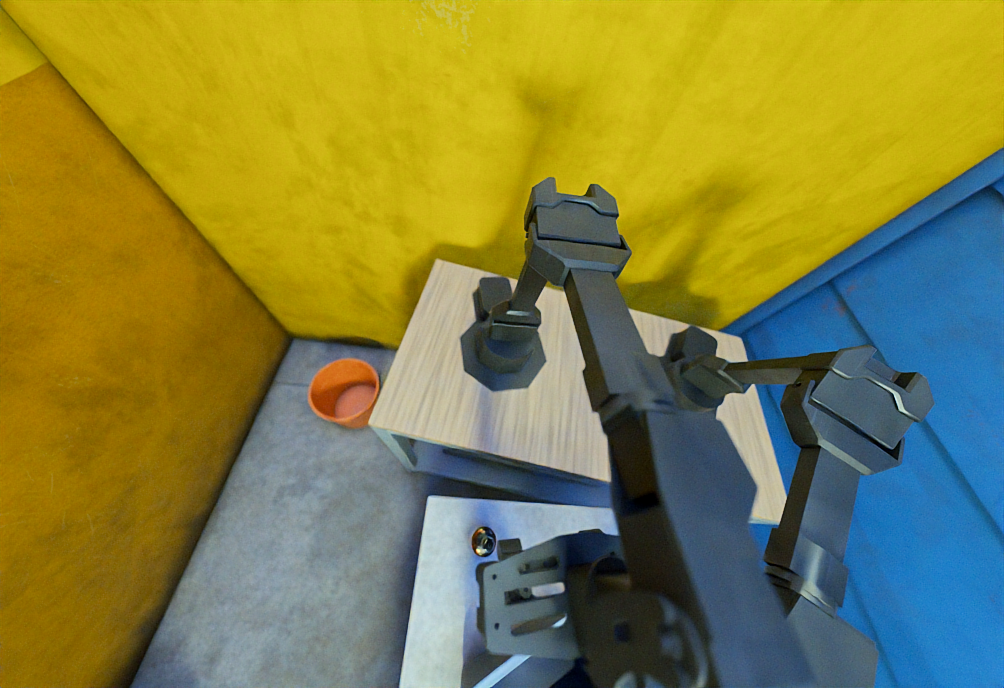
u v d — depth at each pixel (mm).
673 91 572
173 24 531
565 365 725
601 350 199
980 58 509
